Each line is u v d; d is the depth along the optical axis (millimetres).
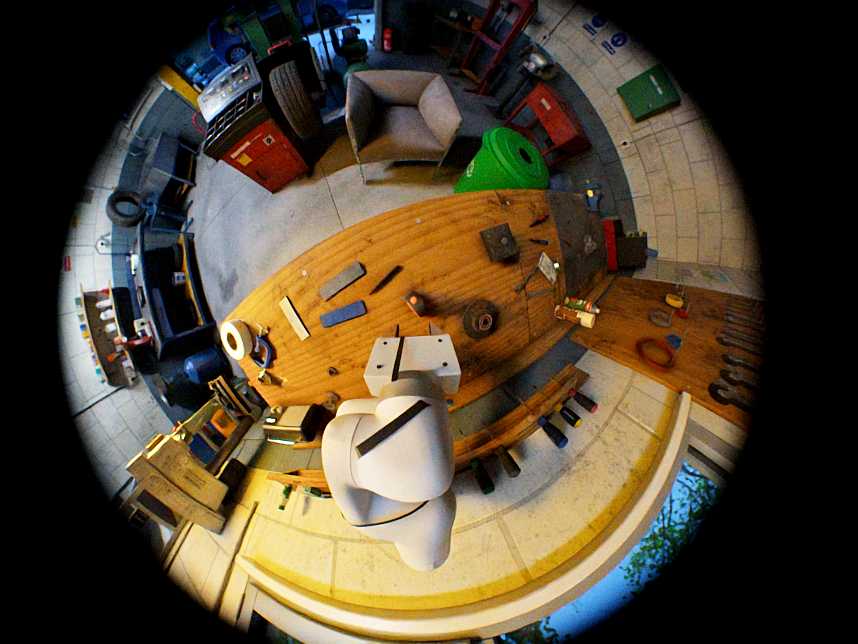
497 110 751
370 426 100
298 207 956
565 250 490
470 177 803
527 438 269
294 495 219
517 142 434
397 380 141
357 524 55
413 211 378
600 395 213
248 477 227
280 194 863
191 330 589
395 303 438
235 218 774
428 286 440
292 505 178
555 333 533
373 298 425
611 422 134
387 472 67
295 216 975
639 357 157
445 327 481
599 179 497
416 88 324
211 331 980
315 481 221
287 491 193
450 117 412
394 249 400
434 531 53
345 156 887
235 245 865
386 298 431
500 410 401
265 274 1047
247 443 456
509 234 393
